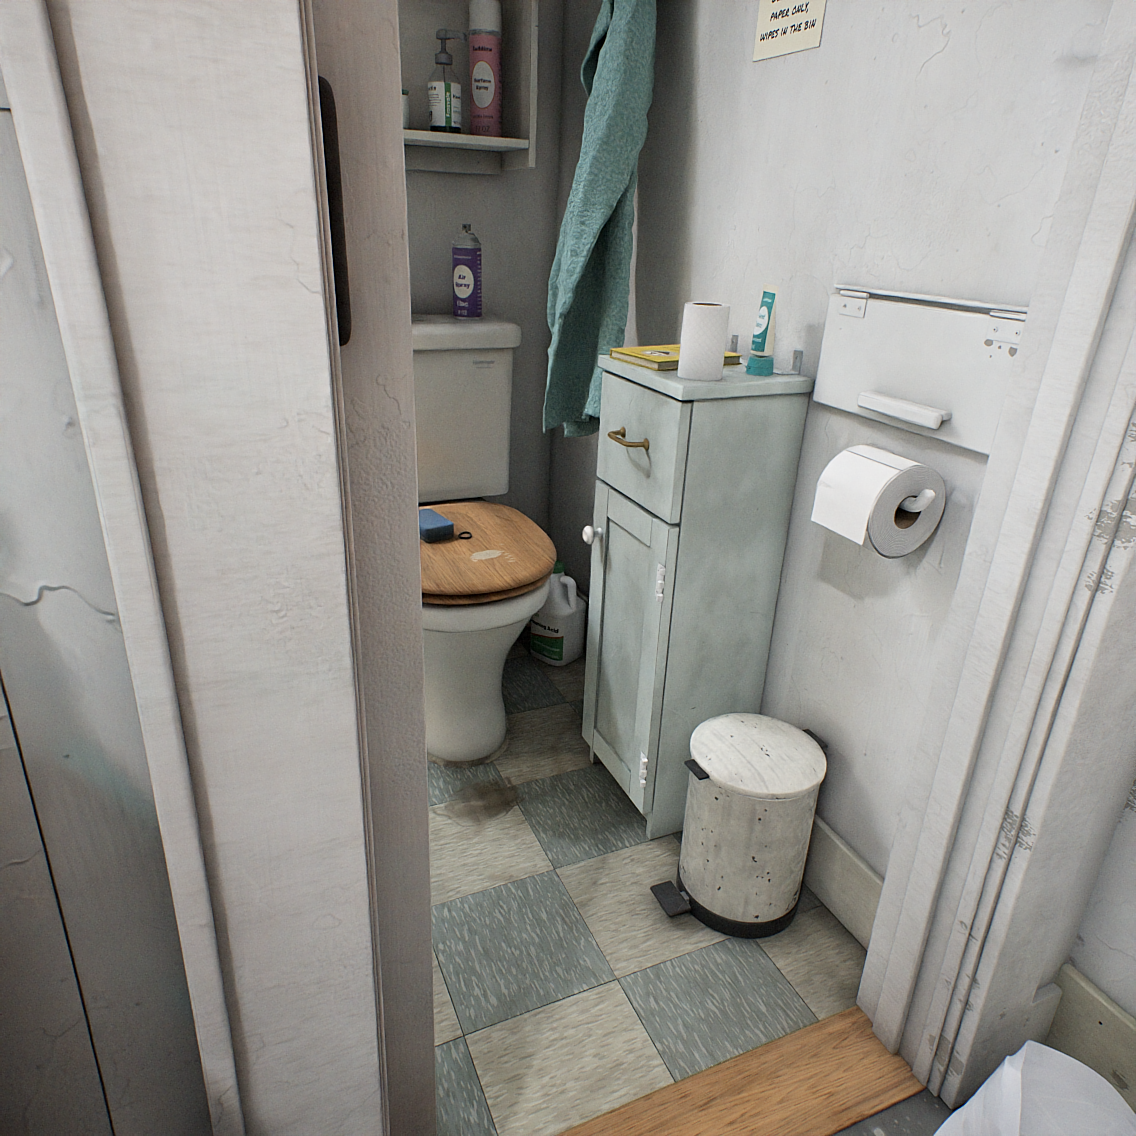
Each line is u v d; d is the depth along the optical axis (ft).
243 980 1.733
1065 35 2.750
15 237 1.170
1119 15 2.316
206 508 1.343
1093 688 2.666
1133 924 3.236
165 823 1.487
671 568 4.088
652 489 4.090
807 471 4.125
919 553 3.545
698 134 4.605
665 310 5.138
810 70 3.783
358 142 1.745
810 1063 3.575
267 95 1.169
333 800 1.656
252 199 1.208
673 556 4.065
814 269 3.906
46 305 1.212
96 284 1.143
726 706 4.624
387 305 1.889
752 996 3.873
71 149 1.082
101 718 1.471
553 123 6.129
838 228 3.737
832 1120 3.363
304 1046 1.872
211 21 1.116
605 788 5.195
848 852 4.162
